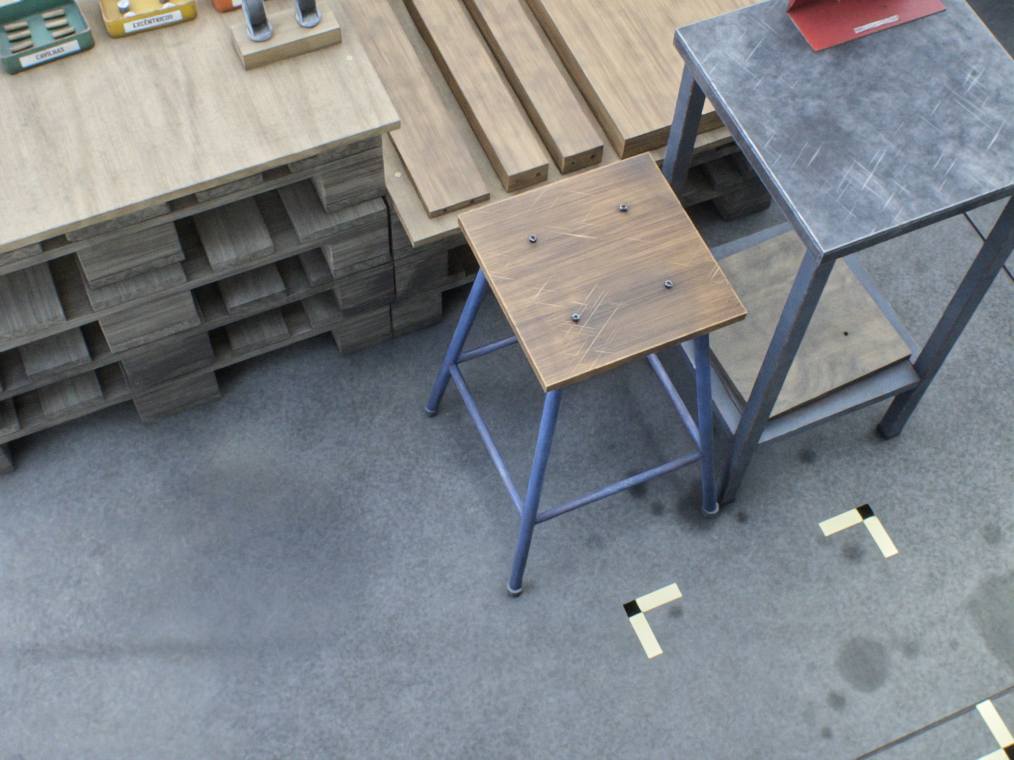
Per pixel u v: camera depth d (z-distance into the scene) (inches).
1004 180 68.39
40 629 87.76
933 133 69.76
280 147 71.06
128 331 83.71
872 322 90.30
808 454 95.80
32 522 91.41
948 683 87.90
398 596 89.64
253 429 95.40
